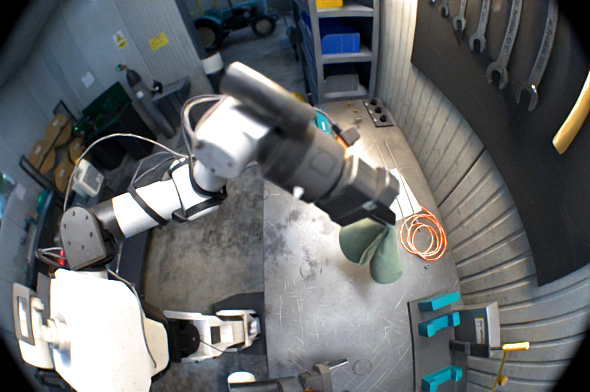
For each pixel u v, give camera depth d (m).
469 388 0.255
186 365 1.108
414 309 0.481
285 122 0.182
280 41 3.349
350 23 1.086
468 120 0.412
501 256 0.322
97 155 2.339
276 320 0.559
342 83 1.111
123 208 0.296
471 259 0.462
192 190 0.375
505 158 0.294
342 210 0.263
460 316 0.393
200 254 1.653
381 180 0.227
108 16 1.016
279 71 3.211
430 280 0.531
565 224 0.107
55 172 1.717
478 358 0.293
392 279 0.338
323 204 0.264
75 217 0.212
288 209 0.763
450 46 0.370
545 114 0.137
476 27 0.233
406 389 0.349
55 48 0.807
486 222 0.397
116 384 0.120
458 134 0.488
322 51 0.933
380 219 0.271
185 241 1.744
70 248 0.192
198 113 2.689
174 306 1.411
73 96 1.677
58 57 0.968
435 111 0.588
